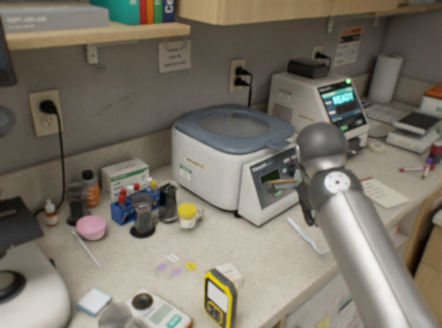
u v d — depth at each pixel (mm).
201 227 995
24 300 678
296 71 1403
